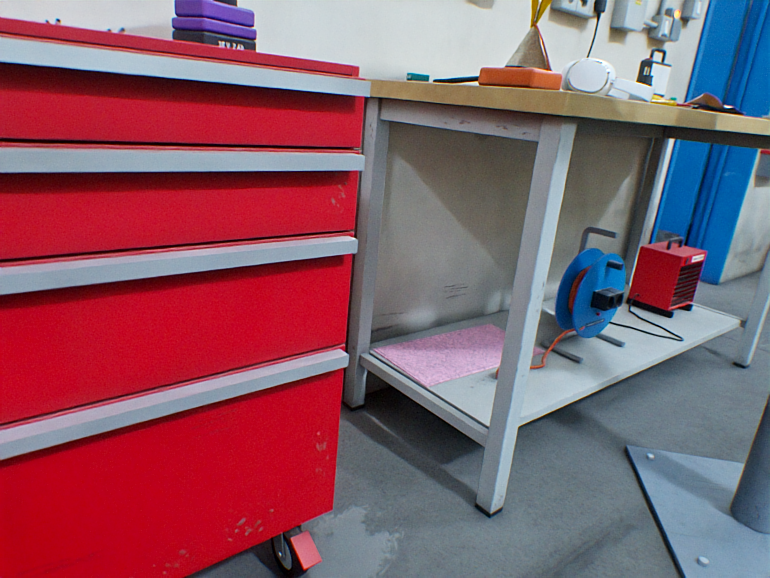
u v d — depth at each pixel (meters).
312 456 0.959
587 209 2.222
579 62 1.156
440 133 1.609
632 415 1.770
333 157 0.773
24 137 0.567
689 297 2.248
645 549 1.220
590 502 1.352
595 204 2.248
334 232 0.856
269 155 0.712
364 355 1.582
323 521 1.209
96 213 0.630
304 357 0.881
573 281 1.711
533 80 1.083
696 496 1.391
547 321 1.976
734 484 1.453
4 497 0.661
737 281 3.477
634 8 1.922
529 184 1.940
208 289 0.744
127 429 0.732
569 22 1.815
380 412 1.648
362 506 1.265
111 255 0.654
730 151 3.195
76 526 0.728
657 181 2.384
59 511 0.708
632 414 1.776
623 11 1.910
